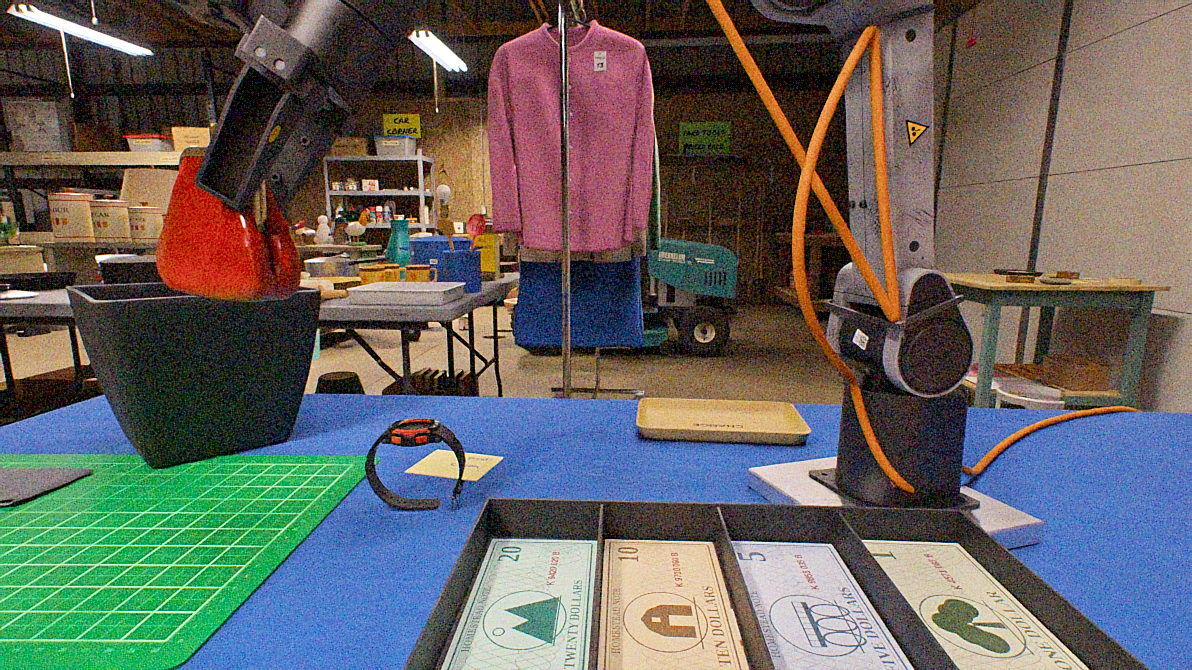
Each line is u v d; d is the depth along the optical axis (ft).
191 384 1.909
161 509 1.665
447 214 8.575
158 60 25.759
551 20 22.845
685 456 2.048
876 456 1.506
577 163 6.005
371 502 1.715
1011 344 11.958
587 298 7.039
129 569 1.379
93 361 2.067
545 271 7.031
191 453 1.980
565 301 5.797
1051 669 0.884
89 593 1.292
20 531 1.554
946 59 14.675
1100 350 9.706
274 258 1.205
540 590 1.097
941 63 14.911
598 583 1.000
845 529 1.183
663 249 15.009
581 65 5.818
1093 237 9.888
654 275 15.142
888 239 1.332
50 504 1.701
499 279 8.657
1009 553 1.068
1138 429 2.325
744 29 23.604
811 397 11.491
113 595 1.284
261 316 1.992
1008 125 12.182
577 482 1.843
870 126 1.425
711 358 14.817
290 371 2.108
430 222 25.614
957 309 1.414
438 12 24.115
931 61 1.363
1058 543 1.500
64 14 17.011
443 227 6.636
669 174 24.483
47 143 22.808
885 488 1.532
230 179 1.154
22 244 23.277
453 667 0.909
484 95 24.945
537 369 13.721
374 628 1.184
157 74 25.872
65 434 2.285
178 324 1.835
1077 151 10.278
